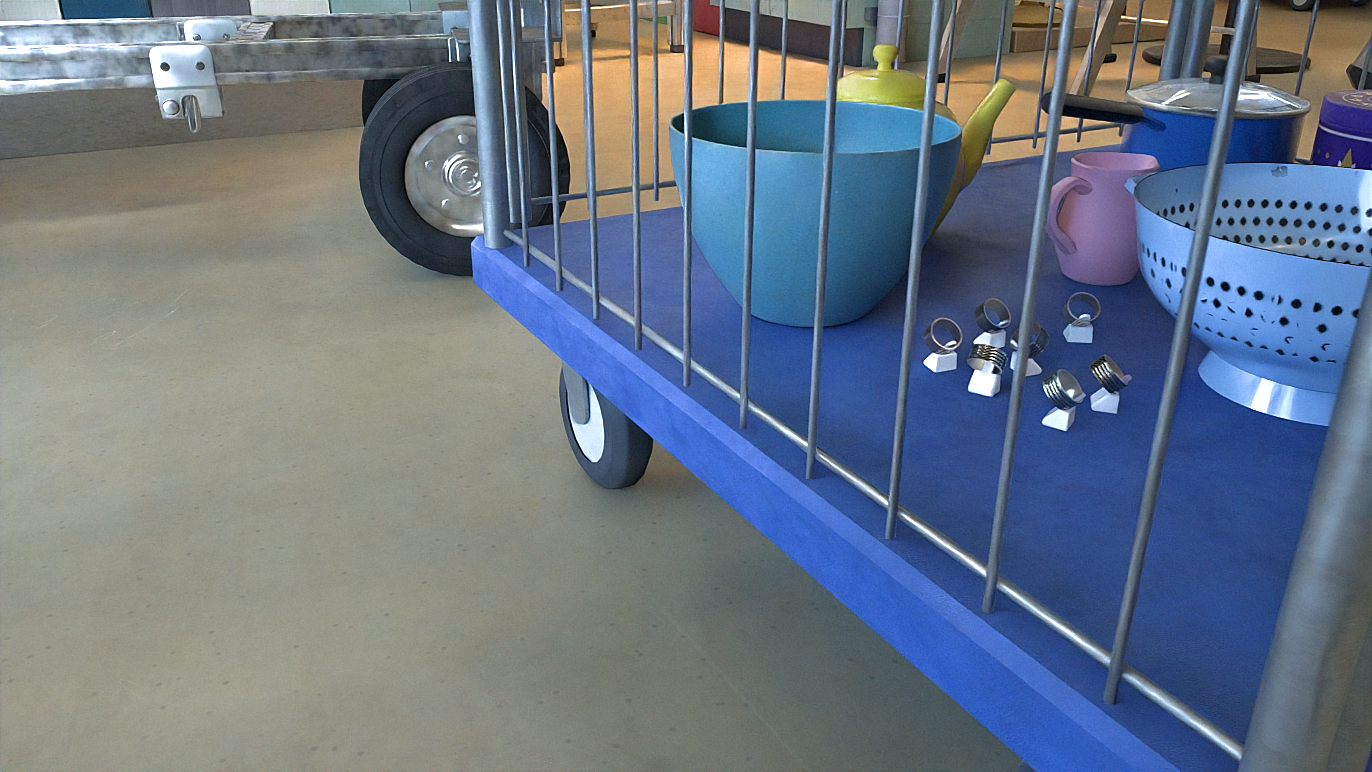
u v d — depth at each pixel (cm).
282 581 79.8
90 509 88.7
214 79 132.5
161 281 138.7
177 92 132.4
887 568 47.7
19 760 63.6
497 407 106.1
